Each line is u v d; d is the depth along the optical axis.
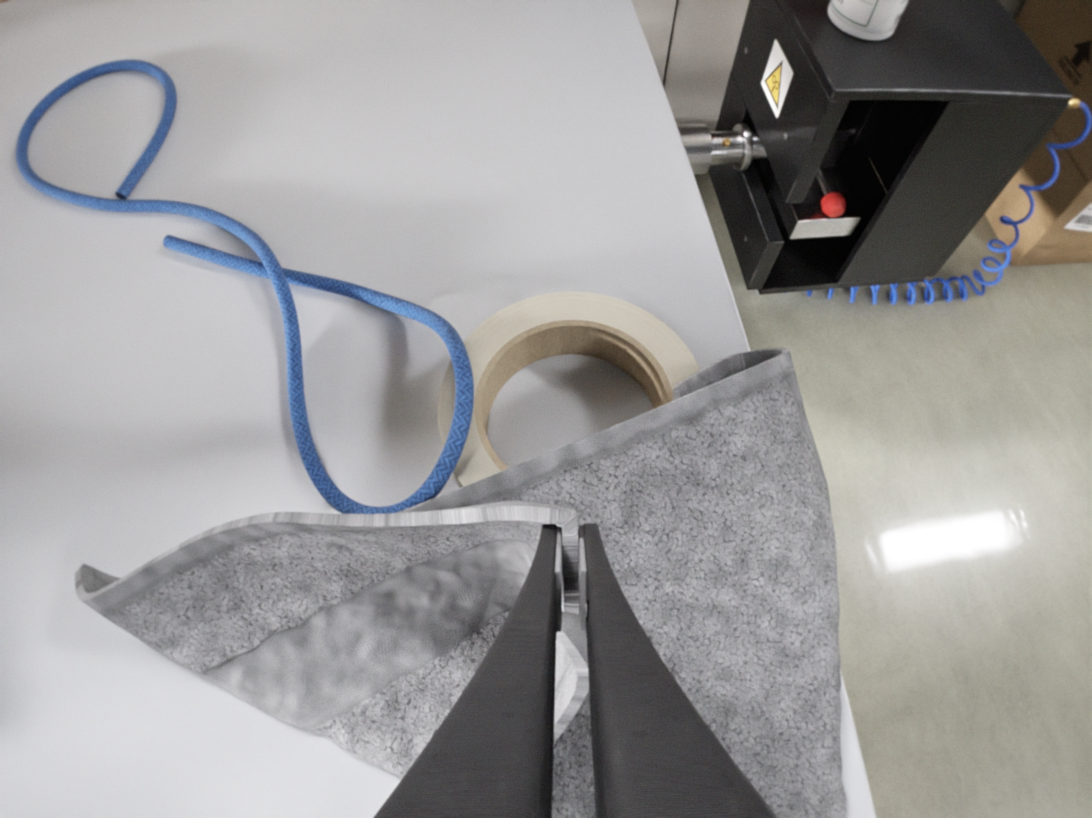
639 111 0.377
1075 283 1.382
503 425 0.288
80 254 0.327
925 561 1.099
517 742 0.072
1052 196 1.242
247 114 0.374
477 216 0.339
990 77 0.682
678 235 0.336
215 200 0.343
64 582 0.252
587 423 0.289
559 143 0.364
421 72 0.391
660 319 0.313
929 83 0.669
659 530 0.241
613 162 0.358
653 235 0.336
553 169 0.355
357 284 0.319
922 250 0.946
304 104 0.378
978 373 1.268
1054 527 1.126
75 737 0.226
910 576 1.087
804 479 0.254
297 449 0.281
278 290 0.302
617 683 0.084
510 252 0.329
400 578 0.228
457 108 0.376
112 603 0.214
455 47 0.402
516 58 0.398
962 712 0.987
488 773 0.067
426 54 0.399
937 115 0.705
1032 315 1.337
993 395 1.246
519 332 0.279
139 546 0.260
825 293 1.344
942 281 1.304
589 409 0.292
